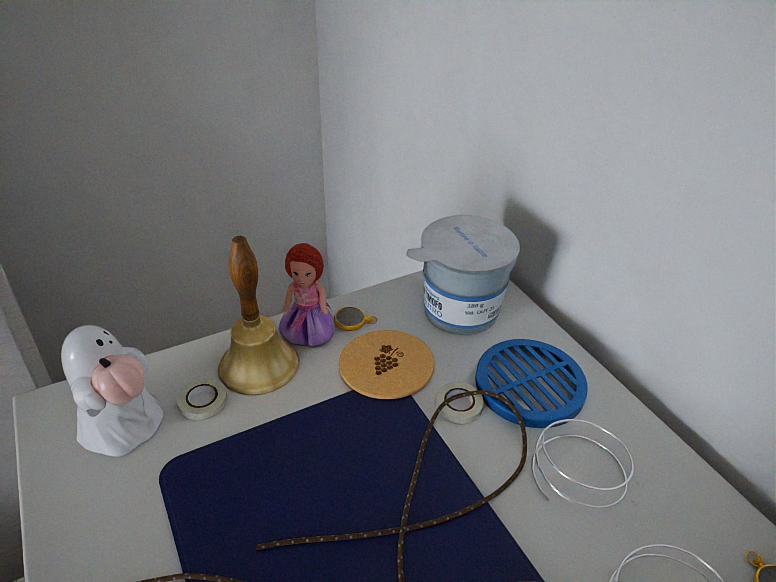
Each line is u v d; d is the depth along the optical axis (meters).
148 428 0.559
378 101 0.994
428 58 0.823
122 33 0.990
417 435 0.566
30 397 0.591
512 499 0.520
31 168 1.043
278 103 1.188
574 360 0.635
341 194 1.270
